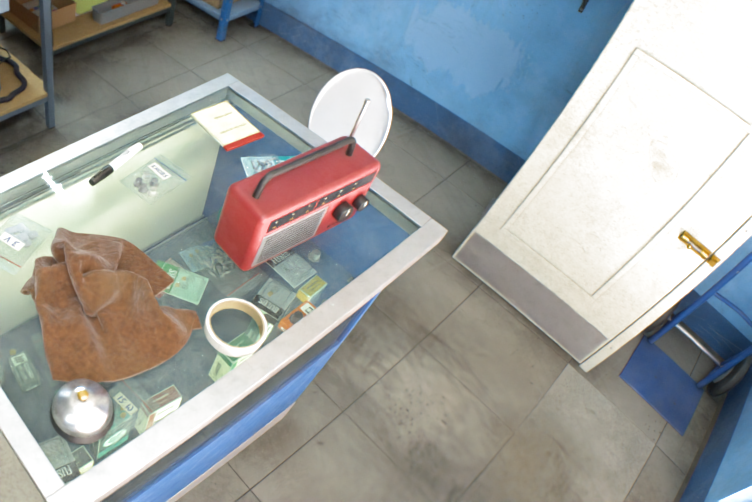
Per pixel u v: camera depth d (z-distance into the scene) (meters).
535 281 1.698
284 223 0.786
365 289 0.830
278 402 1.302
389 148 2.353
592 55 1.694
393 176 2.246
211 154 1.296
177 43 2.908
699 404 1.508
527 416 1.571
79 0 2.916
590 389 1.602
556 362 1.674
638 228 1.336
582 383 1.618
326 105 1.715
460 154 2.318
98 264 0.818
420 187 2.201
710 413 1.480
